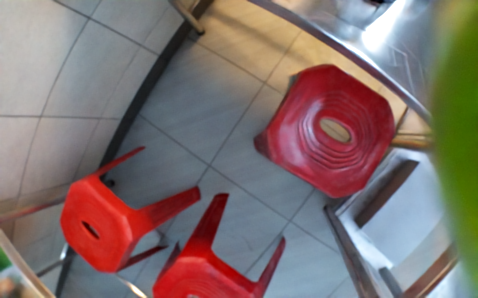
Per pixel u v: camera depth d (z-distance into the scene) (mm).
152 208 814
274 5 296
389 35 271
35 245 852
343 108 575
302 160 599
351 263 553
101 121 910
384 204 760
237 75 1052
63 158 801
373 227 770
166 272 689
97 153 1011
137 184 1164
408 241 750
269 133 610
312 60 999
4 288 460
